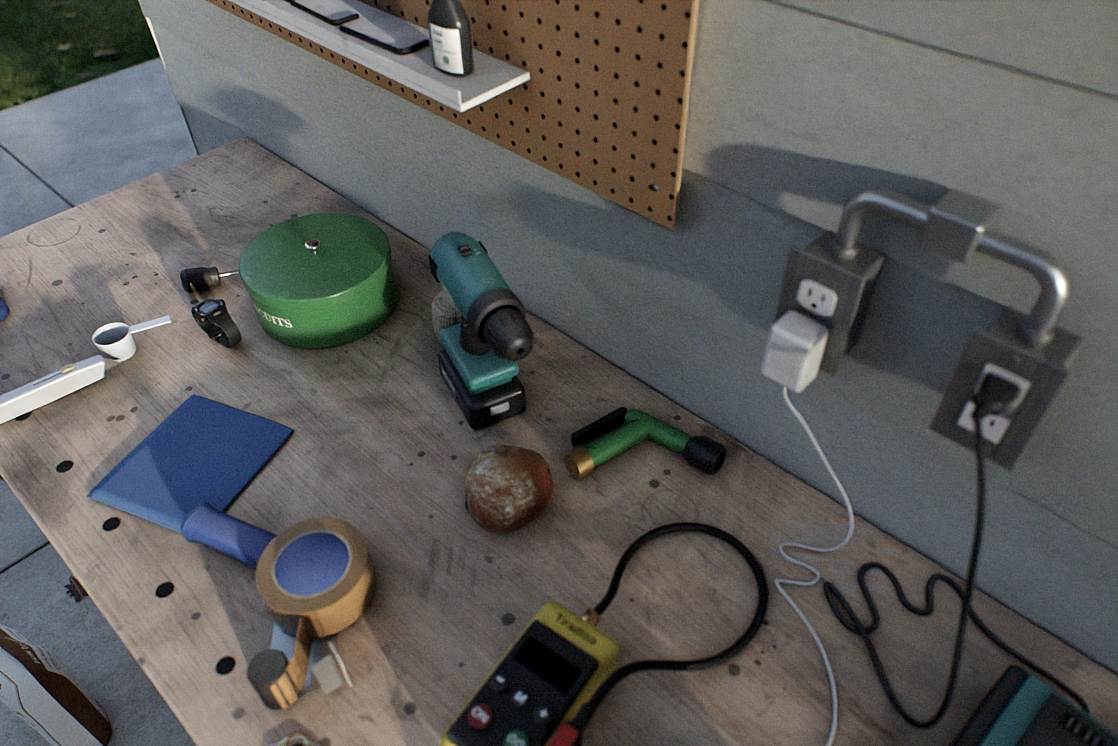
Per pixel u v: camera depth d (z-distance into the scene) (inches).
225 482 37.06
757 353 35.09
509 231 43.37
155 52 154.18
